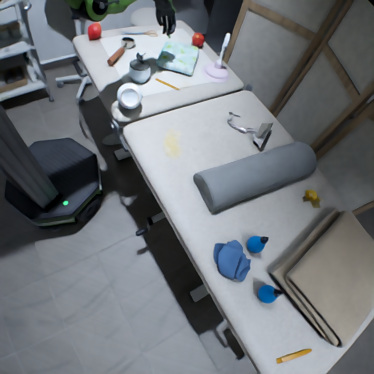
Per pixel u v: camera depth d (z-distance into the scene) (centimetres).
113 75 98.9
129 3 62.6
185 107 98.3
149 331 117.6
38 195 100.1
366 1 70.4
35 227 130.4
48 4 145.2
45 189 102.5
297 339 63.8
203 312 126.6
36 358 101.4
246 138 95.7
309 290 61.8
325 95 102.5
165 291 128.2
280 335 63.7
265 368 59.4
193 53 109.7
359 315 60.5
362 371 122.2
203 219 76.0
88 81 180.6
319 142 105.9
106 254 131.4
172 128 91.0
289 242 77.7
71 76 176.6
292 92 127.9
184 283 131.9
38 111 167.4
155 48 113.0
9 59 162.9
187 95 101.2
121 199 148.0
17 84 152.0
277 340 62.9
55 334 108.5
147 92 97.4
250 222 78.4
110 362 107.7
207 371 113.2
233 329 65.1
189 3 204.0
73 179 121.4
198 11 216.4
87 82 181.0
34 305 112.4
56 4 148.6
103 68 100.0
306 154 86.5
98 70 98.9
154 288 127.9
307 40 106.0
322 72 103.7
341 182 114.4
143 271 130.9
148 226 111.5
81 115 172.3
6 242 123.3
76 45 106.5
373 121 83.0
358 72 82.9
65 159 125.8
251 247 70.3
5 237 124.4
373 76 76.0
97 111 176.7
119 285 125.3
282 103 137.2
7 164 74.8
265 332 63.5
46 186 102.0
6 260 119.1
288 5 98.3
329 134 100.1
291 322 65.8
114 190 149.9
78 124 168.1
